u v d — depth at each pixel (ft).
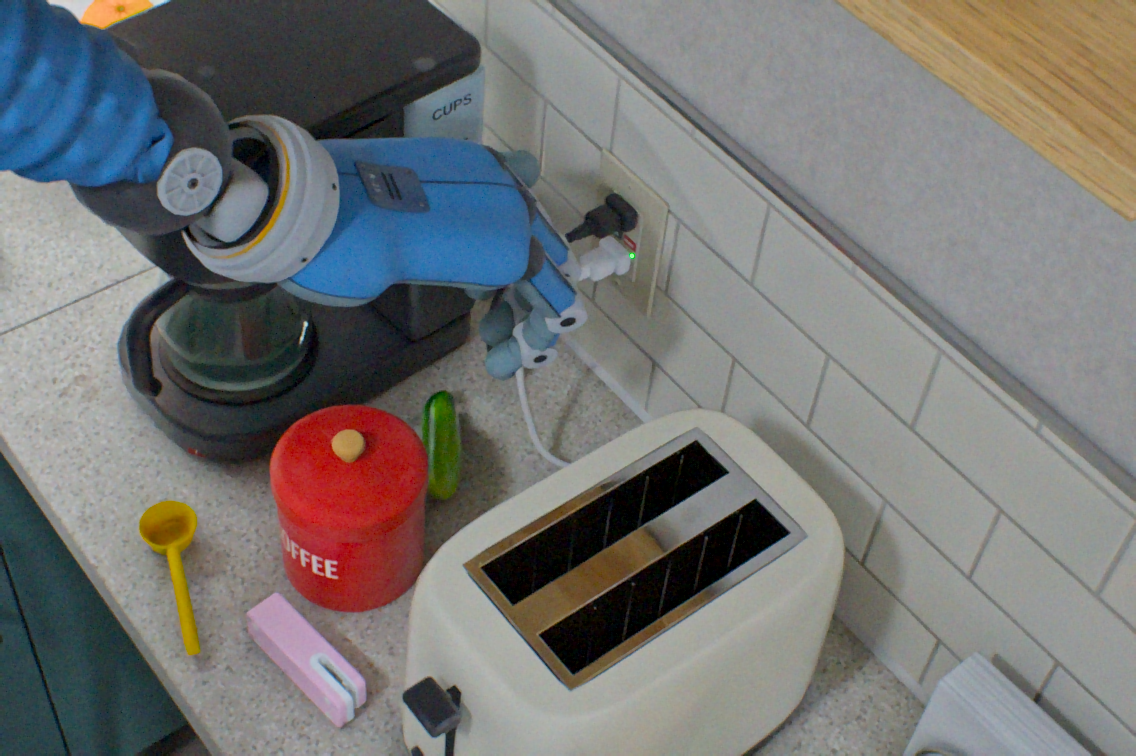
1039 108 2.012
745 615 3.121
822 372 3.512
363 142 3.082
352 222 2.901
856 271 3.265
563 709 2.958
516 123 4.098
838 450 3.593
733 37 3.293
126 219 2.608
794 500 3.309
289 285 2.903
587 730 2.967
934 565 3.494
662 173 3.669
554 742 2.966
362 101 3.459
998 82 2.046
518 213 3.172
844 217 3.263
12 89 2.311
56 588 5.315
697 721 3.225
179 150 2.560
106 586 3.778
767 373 3.685
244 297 3.785
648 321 4.006
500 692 2.985
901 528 3.532
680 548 3.223
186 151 2.562
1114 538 3.002
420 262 3.002
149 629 3.706
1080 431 2.988
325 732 3.574
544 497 3.264
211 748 3.607
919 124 2.972
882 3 2.149
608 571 3.157
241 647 3.694
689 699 3.121
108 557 3.822
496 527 3.207
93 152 2.442
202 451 3.975
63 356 4.206
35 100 2.330
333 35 3.593
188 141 2.570
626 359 4.179
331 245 2.870
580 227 3.746
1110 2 2.164
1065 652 3.266
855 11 2.197
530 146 4.092
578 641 3.200
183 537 3.867
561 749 2.976
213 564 3.832
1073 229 2.783
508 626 3.061
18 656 5.424
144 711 6.153
